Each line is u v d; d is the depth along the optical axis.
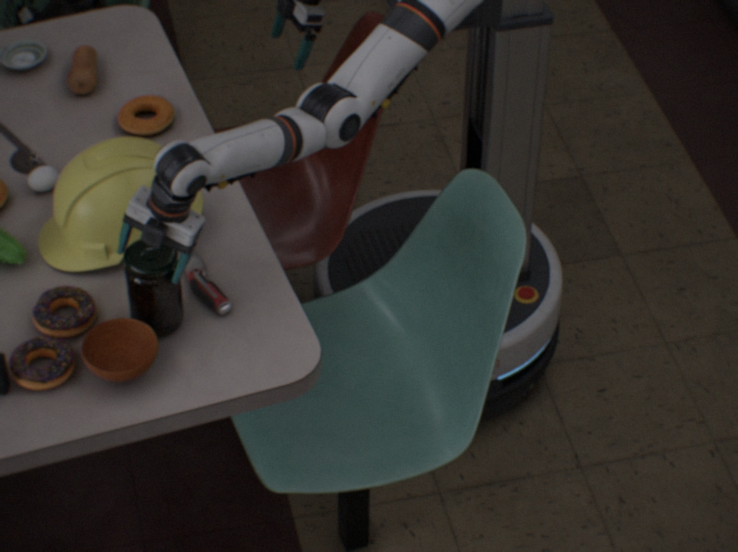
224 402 2.451
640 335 3.620
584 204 3.954
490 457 3.344
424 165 4.052
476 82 3.120
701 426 3.417
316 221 3.209
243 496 3.252
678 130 4.187
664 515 3.234
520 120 3.071
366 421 2.829
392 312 2.991
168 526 3.188
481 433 3.393
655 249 3.837
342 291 3.033
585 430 3.404
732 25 4.565
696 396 3.482
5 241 2.634
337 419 2.825
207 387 2.469
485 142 3.107
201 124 2.956
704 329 3.638
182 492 3.255
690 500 3.264
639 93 4.303
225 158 2.345
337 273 3.369
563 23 4.544
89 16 3.218
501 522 3.216
